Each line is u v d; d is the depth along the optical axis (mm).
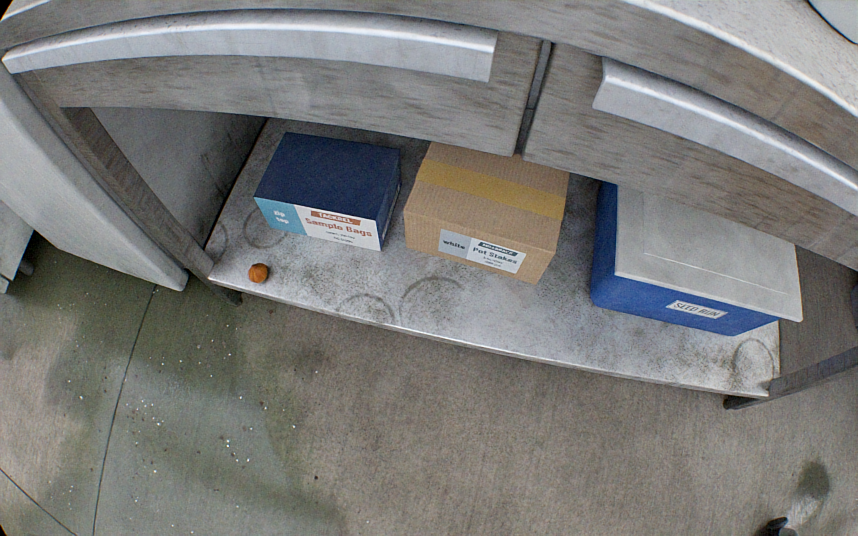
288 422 921
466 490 883
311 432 916
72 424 853
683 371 799
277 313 1019
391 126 320
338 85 288
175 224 682
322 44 214
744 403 867
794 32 169
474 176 783
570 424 947
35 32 201
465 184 775
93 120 421
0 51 303
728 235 690
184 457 865
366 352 995
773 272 666
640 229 684
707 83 180
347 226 804
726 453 914
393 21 205
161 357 955
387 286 846
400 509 860
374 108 305
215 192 1037
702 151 260
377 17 207
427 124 310
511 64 243
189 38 215
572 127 279
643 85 196
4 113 351
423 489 881
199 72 290
